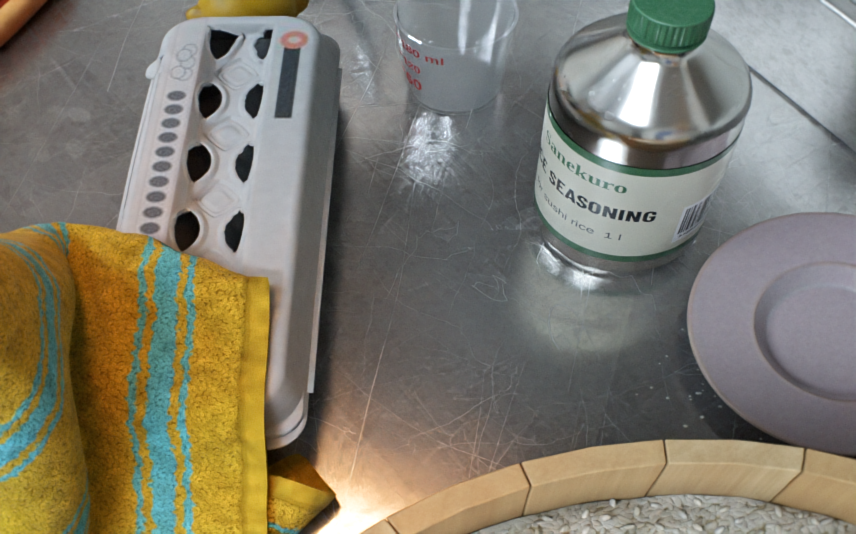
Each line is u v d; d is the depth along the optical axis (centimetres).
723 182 67.7
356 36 74.3
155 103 62.9
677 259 64.8
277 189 59.6
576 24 74.7
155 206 59.1
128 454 53.2
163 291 54.7
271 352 54.5
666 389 60.5
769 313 62.0
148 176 60.2
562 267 64.7
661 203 56.7
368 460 58.6
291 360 55.3
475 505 46.7
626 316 62.9
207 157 65.2
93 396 52.7
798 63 68.0
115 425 52.7
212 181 61.3
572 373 61.1
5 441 43.4
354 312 63.3
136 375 52.9
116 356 53.2
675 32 48.5
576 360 61.5
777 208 66.6
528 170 68.3
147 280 54.9
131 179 60.4
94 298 55.6
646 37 49.5
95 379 52.8
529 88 71.7
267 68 64.8
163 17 75.6
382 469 58.4
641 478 49.2
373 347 62.1
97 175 68.6
